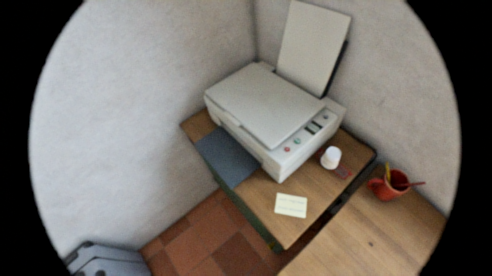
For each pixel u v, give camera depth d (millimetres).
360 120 637
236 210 1367
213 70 771
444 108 384
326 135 610
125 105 620
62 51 400
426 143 479
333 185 585
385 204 575
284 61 674
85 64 464
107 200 814
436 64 346
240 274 1134
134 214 1004
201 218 1362
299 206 561
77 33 402
